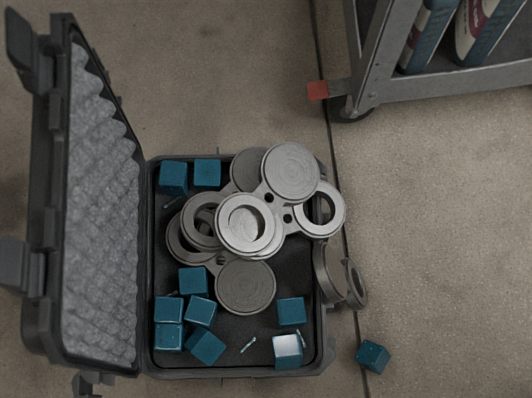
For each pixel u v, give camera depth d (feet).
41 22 3.470
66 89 1.738
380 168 3.279
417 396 3.012
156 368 2.615
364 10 2.974
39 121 1.761
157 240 2.777
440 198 3.240
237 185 2.633
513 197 3.239
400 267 3.158
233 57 3.428
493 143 3.307
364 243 3.187
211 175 2.686
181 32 3.462
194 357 2.659
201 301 2.562
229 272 2.614
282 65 3.416
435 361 3.050
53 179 1.672
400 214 3.221
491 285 3.135
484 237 3.191
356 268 3.037
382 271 3.153
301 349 2.495
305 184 2.583
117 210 2.419
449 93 2.868
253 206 2.487
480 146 3.303
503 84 2.857
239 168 2.650
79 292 1.860
